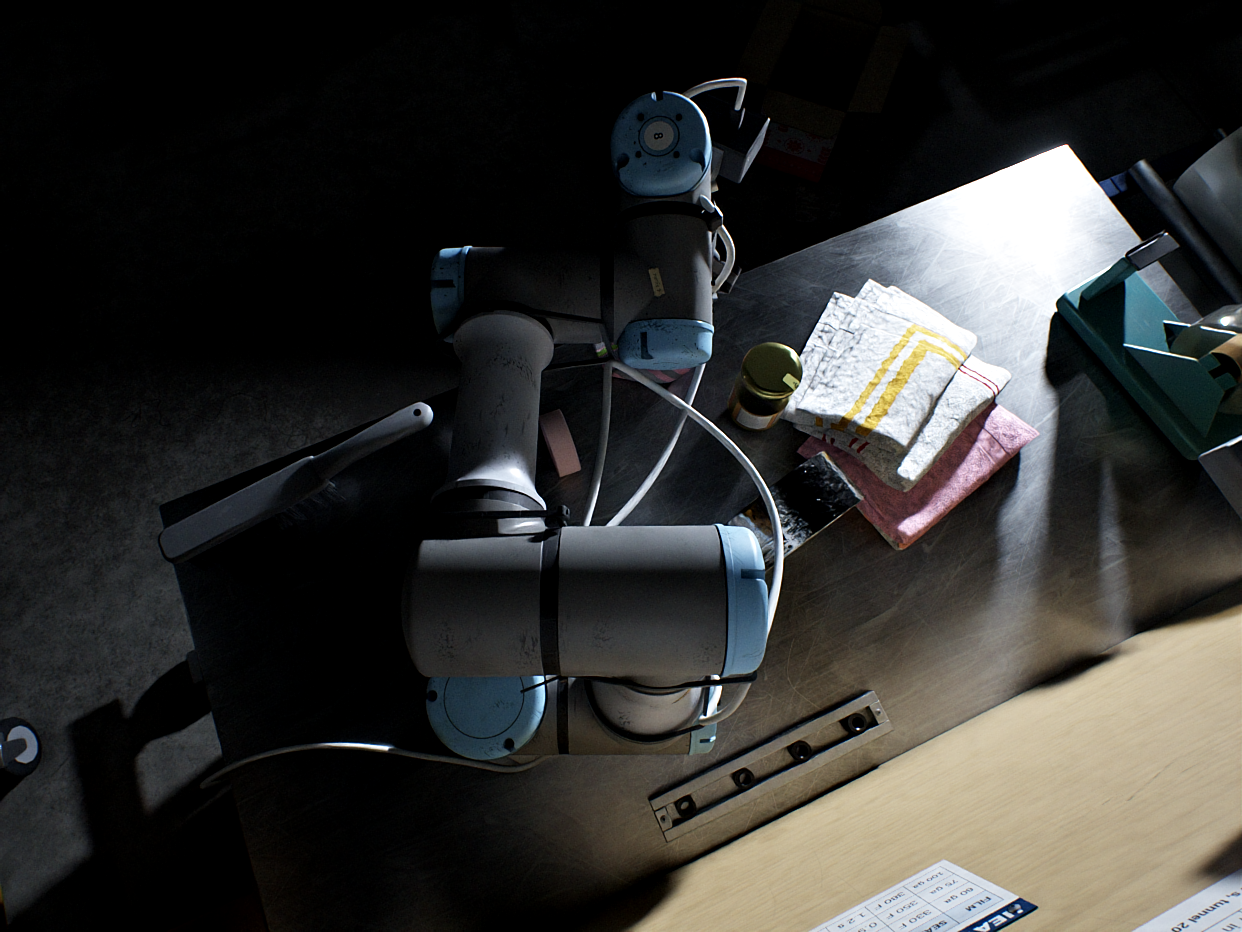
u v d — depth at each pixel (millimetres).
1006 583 760
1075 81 2044
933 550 771
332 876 676
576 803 695
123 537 1641
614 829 688
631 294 449
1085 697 613
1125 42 2088
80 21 2120
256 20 2118
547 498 789
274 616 750
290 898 670
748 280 873
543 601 332
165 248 1877
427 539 351
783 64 1889
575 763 706
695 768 705
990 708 721
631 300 450
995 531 777
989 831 439
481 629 331
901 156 1963
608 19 2116
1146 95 2028
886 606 753
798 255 883
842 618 749
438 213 1909
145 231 1894
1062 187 914
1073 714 583
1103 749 483
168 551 711
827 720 704
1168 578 761
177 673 1549
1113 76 2049
